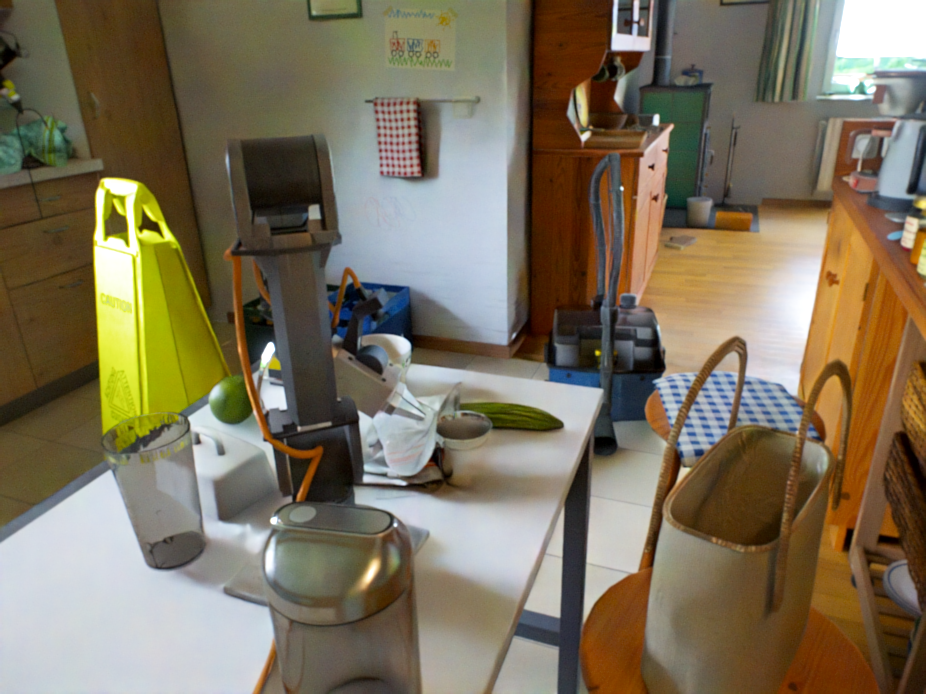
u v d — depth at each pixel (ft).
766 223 17.005
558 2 8.709
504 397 3.576
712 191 19.425
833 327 6.218
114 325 6.095
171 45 9.897
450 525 2.606
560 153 9.361
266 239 1.811
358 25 8.771
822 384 1.852
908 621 5.112
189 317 6.236
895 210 5.435
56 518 2.716
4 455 7.719
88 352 9.186
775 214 17.908
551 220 9.836
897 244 4.542
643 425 7.934
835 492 2.273
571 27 8.765
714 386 4.432
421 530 2.531
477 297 9.643
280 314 1.897
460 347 10.000
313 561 1.512
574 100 11.495
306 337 1.946
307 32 9.060
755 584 1.904
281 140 1.851
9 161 7.907
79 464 7.498
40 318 8.468
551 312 10.385
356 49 8.903
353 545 1.520
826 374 1.862
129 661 2.049
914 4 16.476
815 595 5.385
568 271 10.036
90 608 2.256
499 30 8.165
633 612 2.688
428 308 10.007
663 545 2.062
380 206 9.654
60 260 8.632
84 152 8.933
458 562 2.413
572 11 8.689
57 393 9.000
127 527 2.650
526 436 3.202
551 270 10.127
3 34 8.676
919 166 5.123
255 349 9.564
